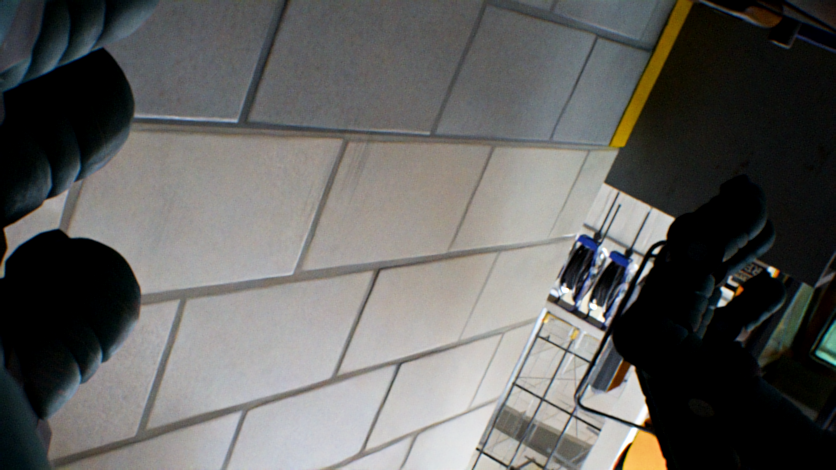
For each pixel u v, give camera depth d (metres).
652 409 0.301
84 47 0.078
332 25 1.130
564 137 1.820
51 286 0.101
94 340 0.103
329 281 1.422
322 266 1.385
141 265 1.085
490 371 2.160
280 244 1.275
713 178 2.088
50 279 0.102
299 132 1.188
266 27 1.046
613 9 1.703
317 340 1.483
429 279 1.677
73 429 1.137
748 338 3.995
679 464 0.279
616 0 1.694
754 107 2.028
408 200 1.481
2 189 0.088
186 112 1.018
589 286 8.686
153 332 1.161
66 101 0.092
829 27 0.114
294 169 1.215
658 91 2.123
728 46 2.038
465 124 1.500
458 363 1.983
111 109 0.095
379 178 1.384
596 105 1.861
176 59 0.969
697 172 2.104
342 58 1.176
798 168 2.000
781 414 0.255
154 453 1.292
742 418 0.255
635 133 2.161
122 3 0.077
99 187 0.978
